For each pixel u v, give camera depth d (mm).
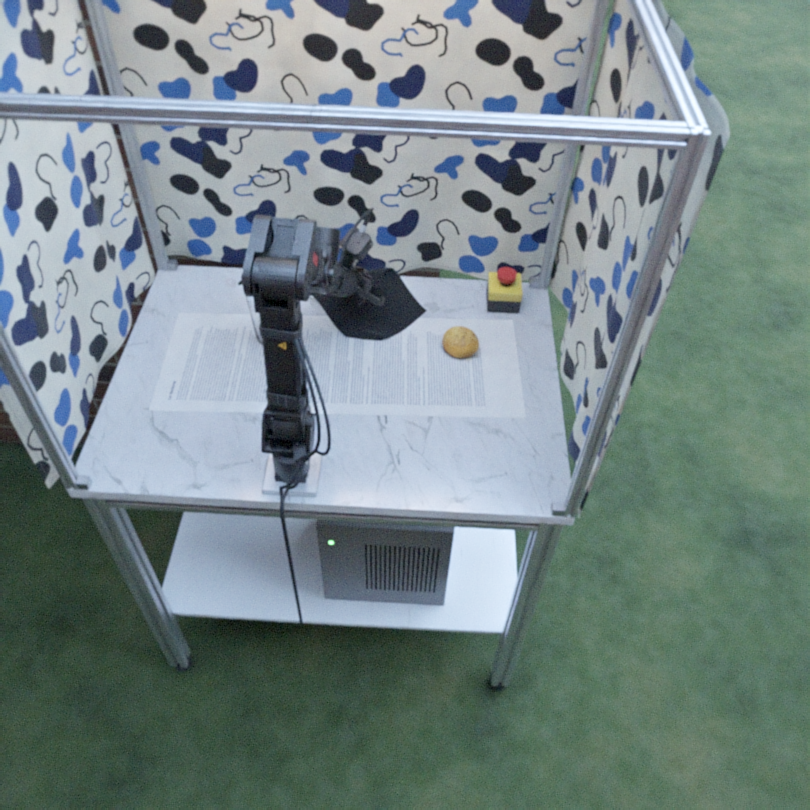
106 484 1257
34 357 1152
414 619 1703
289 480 1242
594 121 734
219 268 1643
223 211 1554
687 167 757
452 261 1638
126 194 1445
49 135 1156
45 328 1182
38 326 1156
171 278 1617
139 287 1574
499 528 1288
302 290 1011
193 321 1528
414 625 1693
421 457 1310
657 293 939
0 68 1025
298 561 1794
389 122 732
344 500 1247
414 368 1453
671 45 913
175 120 742
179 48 1316
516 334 1524
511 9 1233
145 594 1545
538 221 1522
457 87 1340
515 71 1307
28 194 1132
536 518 1241
